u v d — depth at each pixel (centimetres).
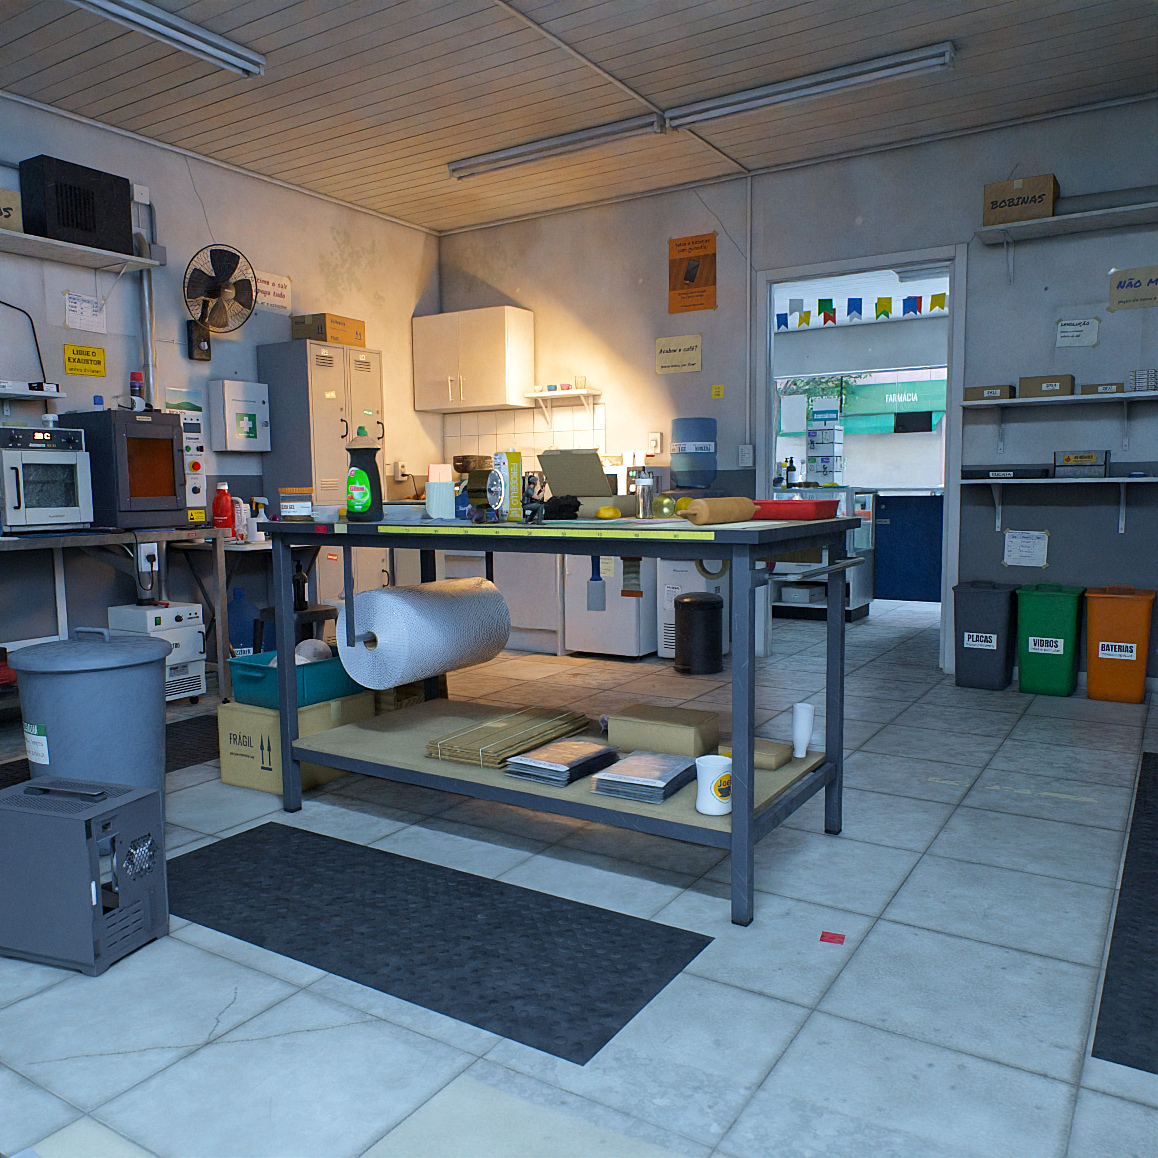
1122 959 199.5
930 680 480.5
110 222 429.3
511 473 265.5
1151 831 271.3
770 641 553.0
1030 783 316.4
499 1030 176.5
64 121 432.9
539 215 601.3
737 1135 147.7
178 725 406.7
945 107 440.1
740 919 217.1
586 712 422.2
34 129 422.0
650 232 564.2
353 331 543.8
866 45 376.3
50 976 198.6
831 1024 177.5
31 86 404.9
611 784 239.0
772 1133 148.0
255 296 497.5
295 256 546.4
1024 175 457.2
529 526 235.3
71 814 197.7
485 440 642.1
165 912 215.9
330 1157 143.9
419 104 429.1
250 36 362.5
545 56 382.5
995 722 396.1
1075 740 367.4
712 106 426.7
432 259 643.8
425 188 550.3
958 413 481.6
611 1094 157.9
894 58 384.0
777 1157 142.8
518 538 241.4
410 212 598.2
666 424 570.2
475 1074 163.8
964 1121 150.2
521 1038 173.9
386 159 500.6
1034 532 468.9
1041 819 282.9
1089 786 312.5
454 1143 146.7
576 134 464.4
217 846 268.4
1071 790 308.8
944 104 436.5
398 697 394.0
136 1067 166.9
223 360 509.0
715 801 223.3
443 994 189.0
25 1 334.4
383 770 274.5
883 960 200.9
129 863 205.7
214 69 390.7
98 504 417.4
